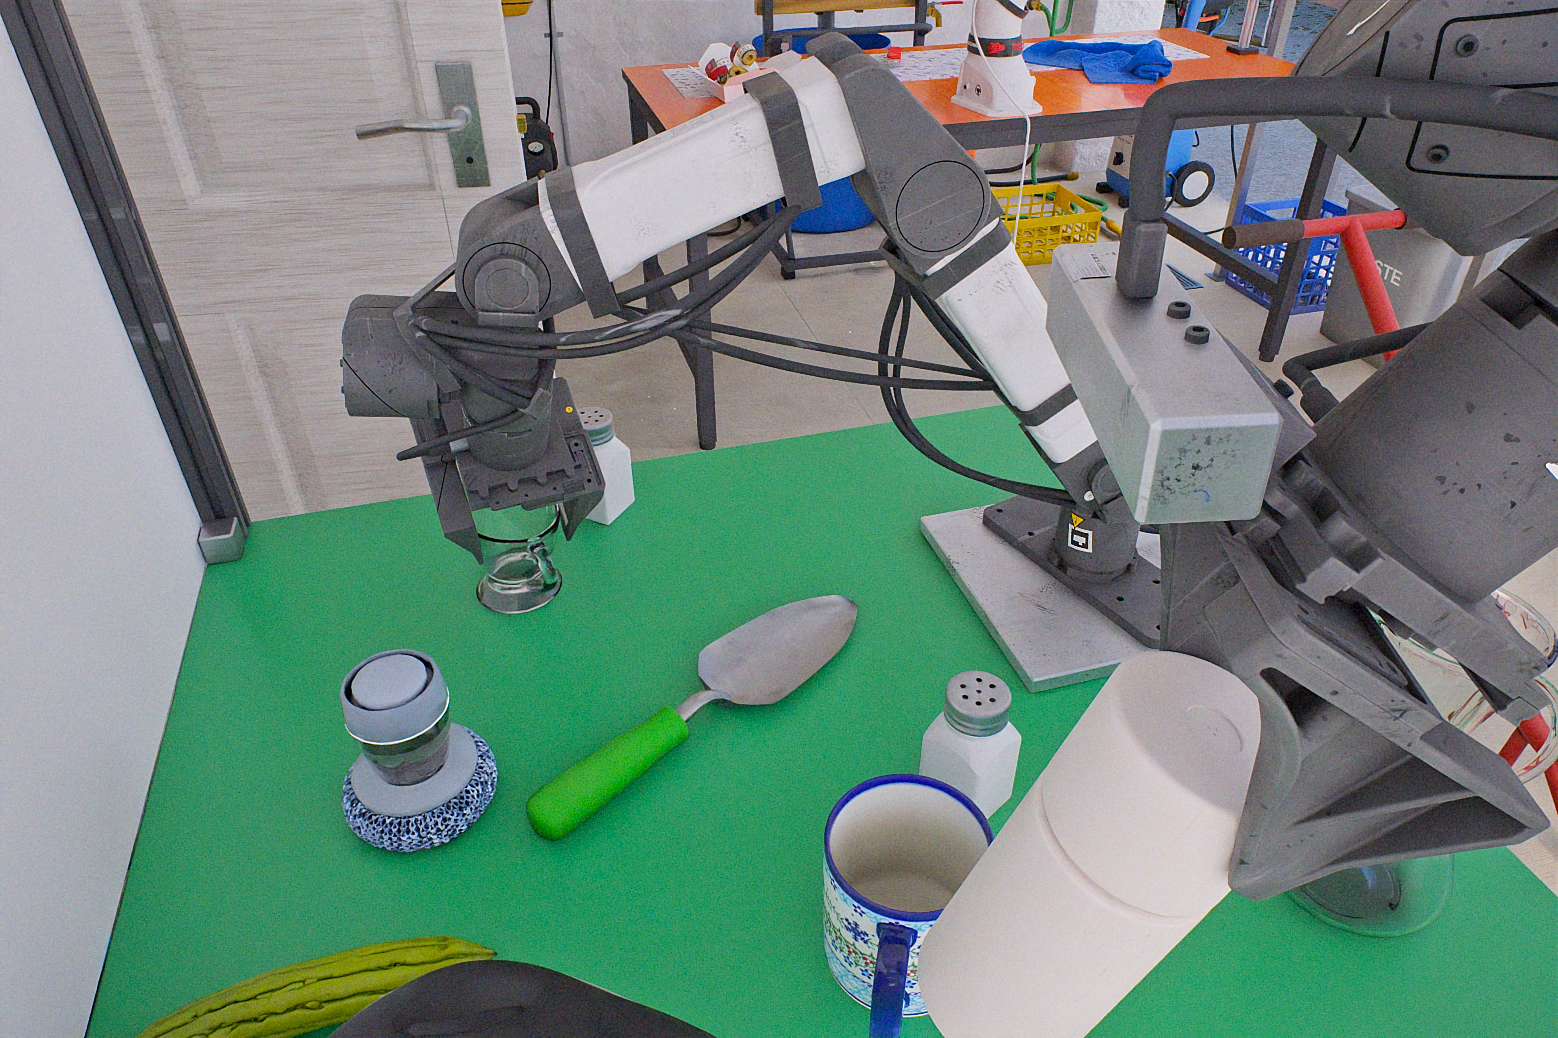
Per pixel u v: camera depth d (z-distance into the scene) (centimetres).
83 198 74.6
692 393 281.4
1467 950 59.9
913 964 53.7
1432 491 23.6
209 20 120.0
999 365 70.8
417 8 121.9
